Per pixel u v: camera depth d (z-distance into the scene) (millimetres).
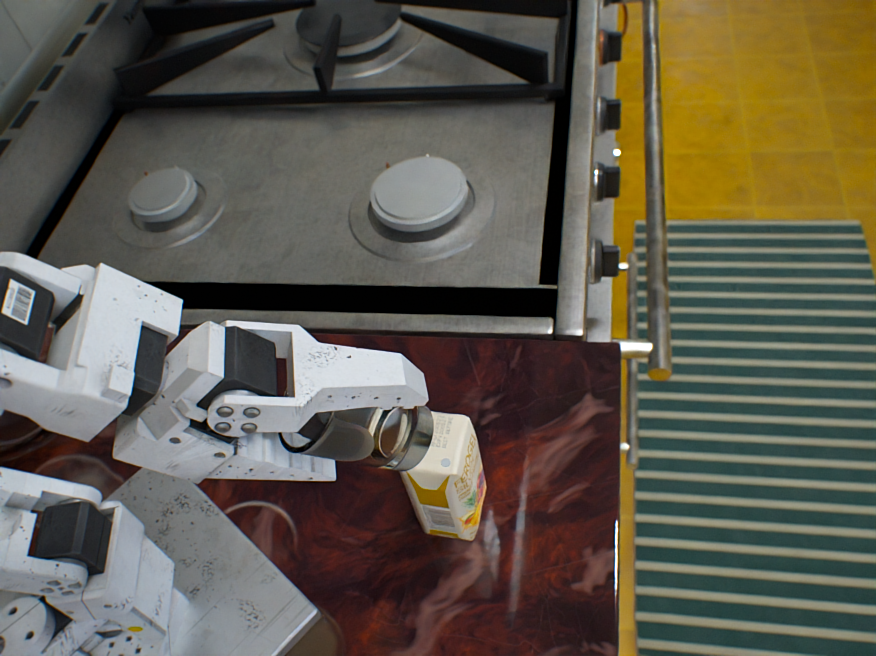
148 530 551
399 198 730
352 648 497
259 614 504
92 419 288
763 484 1459
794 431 1515
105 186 842
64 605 410
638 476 1503
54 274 297
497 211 738
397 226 719
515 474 555
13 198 772
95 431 294
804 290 1713
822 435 1502
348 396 328
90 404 281
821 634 1290
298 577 530
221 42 901
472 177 766
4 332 268
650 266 873
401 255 716
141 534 454
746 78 2184
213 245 763
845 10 2311
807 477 1455
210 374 301
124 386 281
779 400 1560
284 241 753
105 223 805
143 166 854
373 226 744
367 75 901
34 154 799
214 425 310
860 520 1394
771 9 2364
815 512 1414
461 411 592
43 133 811
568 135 775
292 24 991
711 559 1388
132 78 895
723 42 2297
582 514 530
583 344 615
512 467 558
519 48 806
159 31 984
